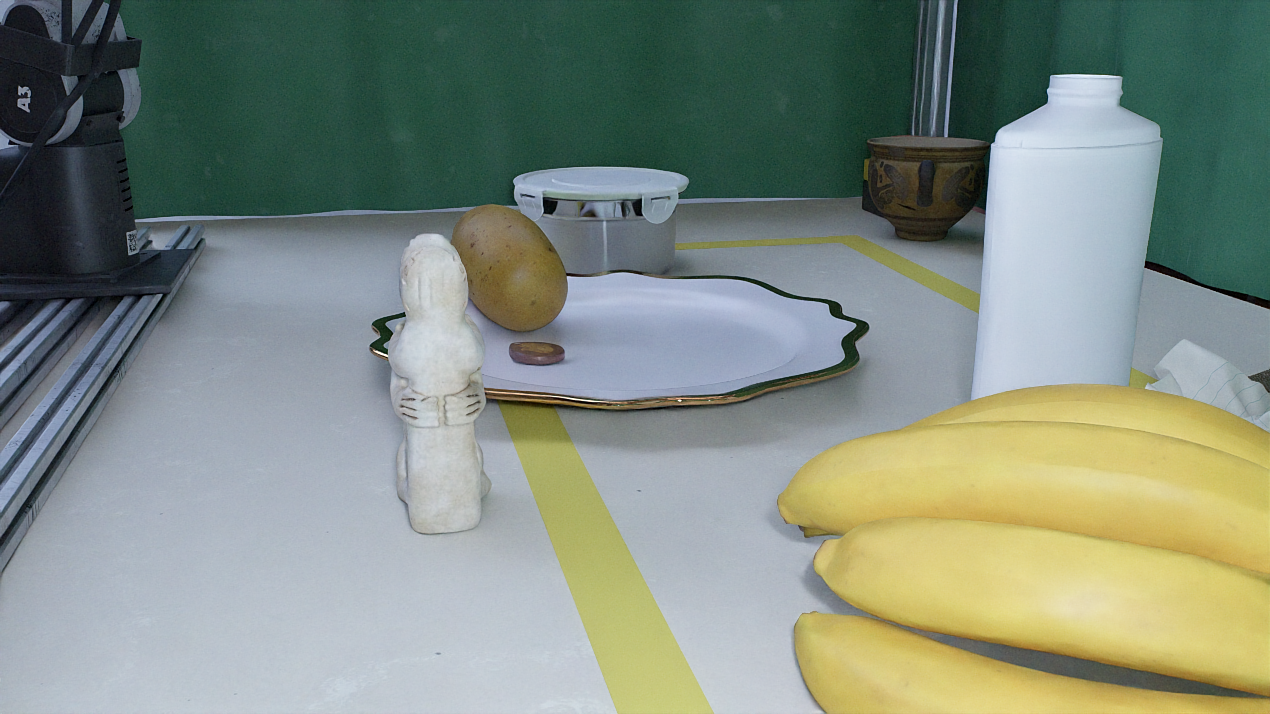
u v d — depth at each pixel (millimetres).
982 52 1241
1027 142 456
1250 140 870
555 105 1233
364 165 1230
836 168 1319
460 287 462
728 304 794
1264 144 862
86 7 786
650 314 793
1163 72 966
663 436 593
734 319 779
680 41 1269
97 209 804
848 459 378
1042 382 483
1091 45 1056
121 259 824
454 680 378
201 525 490
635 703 366
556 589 437
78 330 763
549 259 721
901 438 369
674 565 456
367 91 1206
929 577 328
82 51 757
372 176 1232
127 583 441
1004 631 313
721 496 520
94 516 499
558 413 626
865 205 1243
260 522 493
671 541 477
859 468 372
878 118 1326
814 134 1307
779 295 791
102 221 808
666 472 547
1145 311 838
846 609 423
